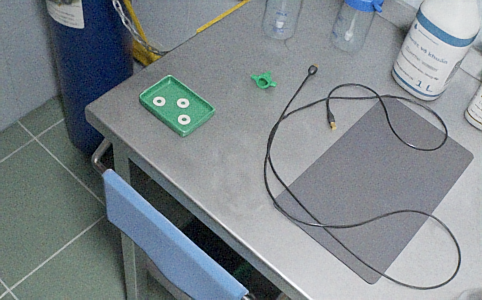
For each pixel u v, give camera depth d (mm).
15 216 1740
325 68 922
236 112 855
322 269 714
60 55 1525
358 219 755
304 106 865
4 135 1917
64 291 1611
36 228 1721
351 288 700
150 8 1572
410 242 743
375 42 970
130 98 858
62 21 1399
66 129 1947
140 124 830
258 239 733
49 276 1634
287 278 704
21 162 1857
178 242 828
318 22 989
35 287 1611
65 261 1665
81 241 1706
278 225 747
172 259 876
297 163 807
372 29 990
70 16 1373
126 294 1619
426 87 869
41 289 1609
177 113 842
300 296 698
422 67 848
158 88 867
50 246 1690
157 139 816
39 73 1889
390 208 768
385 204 772
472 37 779
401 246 735
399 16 982
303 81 892
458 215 772
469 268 724
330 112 856
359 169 803
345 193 778
